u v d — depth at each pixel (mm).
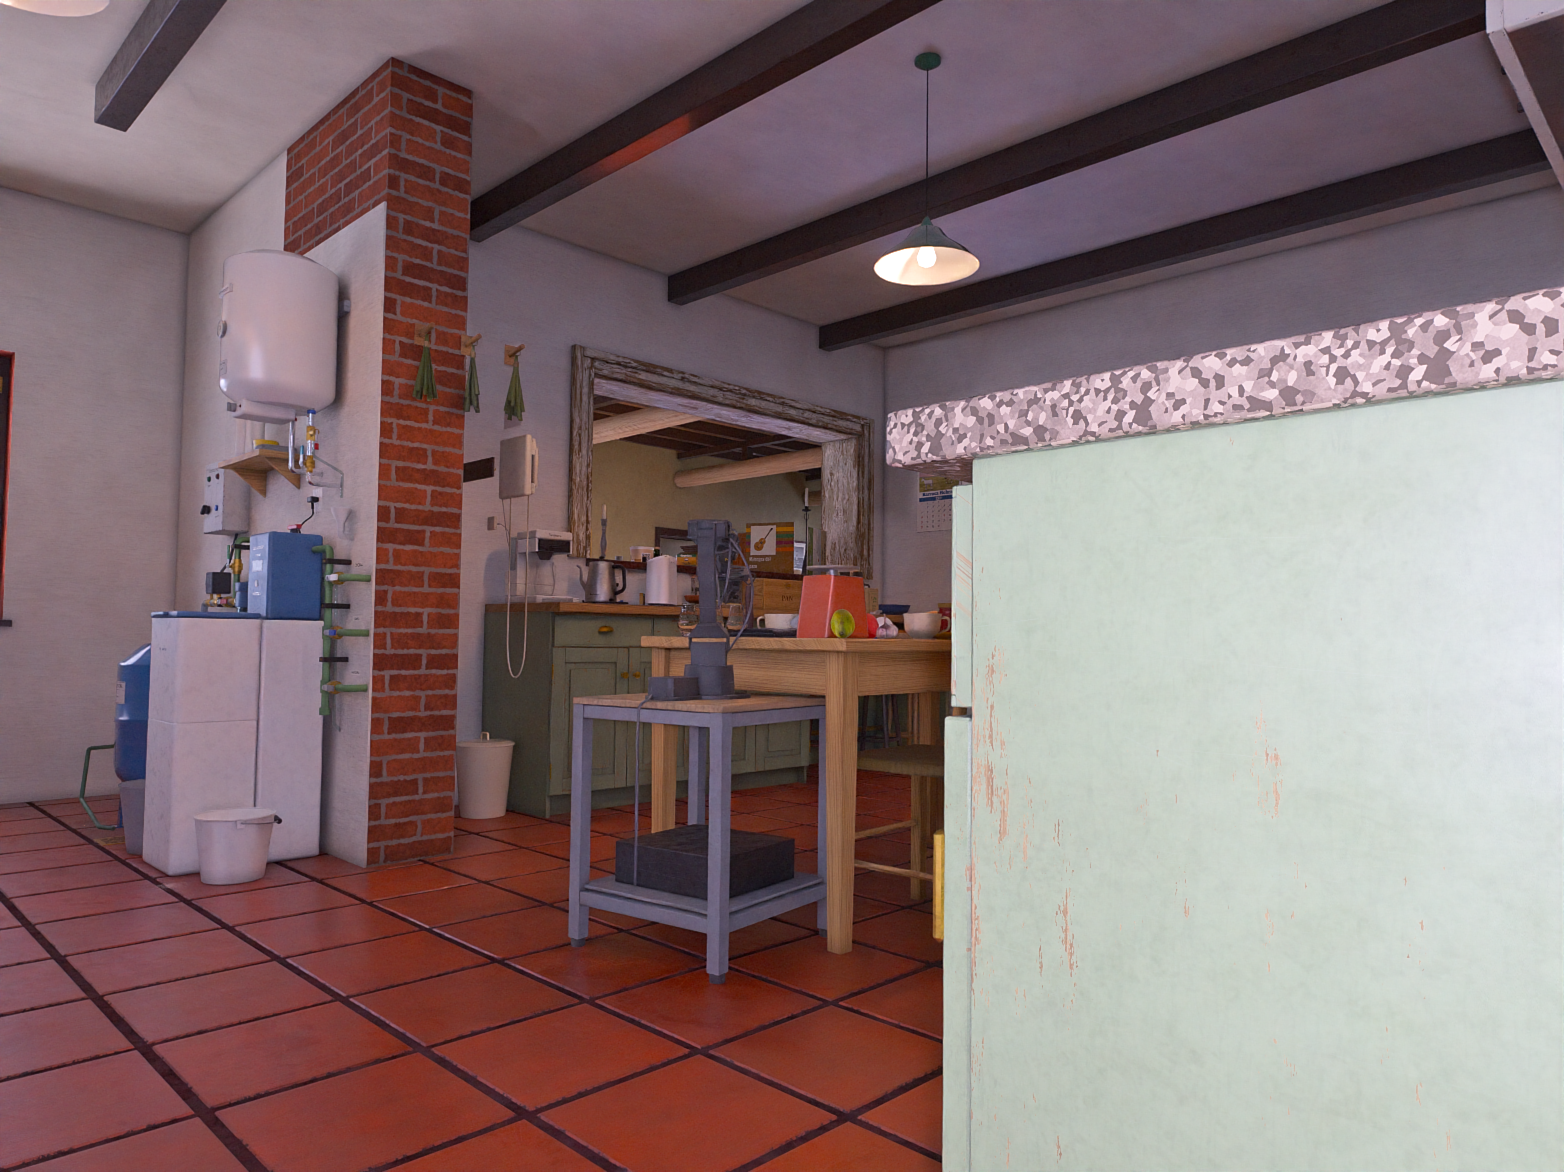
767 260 4943
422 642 3461
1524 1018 403
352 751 3399
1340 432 459
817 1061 1831
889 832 4014
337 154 3725
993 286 5452
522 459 3881
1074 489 550
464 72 3524
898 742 5897
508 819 4199
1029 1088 554
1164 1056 503
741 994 2170
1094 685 537
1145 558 520
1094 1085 528
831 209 4612
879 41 3312
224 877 3053
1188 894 498
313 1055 1831
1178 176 4246
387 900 2901
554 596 4515
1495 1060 409
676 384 5485
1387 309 4707
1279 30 3228
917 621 2828
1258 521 482
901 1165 1472
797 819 4278
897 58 3408
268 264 3342
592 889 2484
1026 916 560
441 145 3553
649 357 5386
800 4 3124
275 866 3306
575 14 3188
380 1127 1567
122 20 3247
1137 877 516
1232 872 484
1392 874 437
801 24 3129
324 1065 1789
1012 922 566
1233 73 3396
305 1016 2017
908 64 3443
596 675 4419
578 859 2490
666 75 3528
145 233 4871
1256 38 3272
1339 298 4853
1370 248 4768
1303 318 4963
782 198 4503
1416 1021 429
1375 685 445
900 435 623
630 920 2726
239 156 4166
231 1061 1801
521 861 3422
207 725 3223
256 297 3333
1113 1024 522
